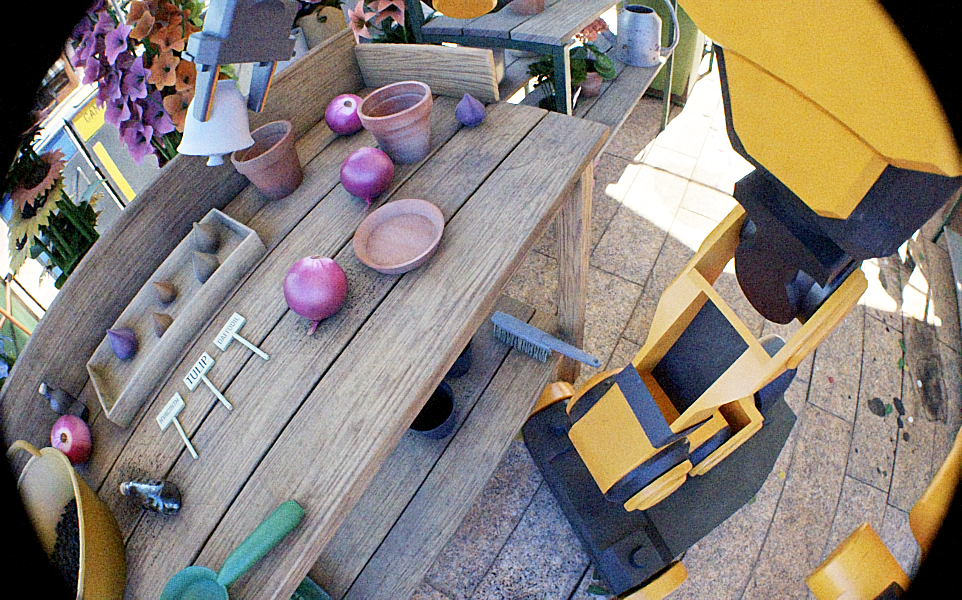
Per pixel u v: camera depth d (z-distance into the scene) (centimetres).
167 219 57.2
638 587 82.4
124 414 43.8
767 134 24.9
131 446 43.0
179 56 54.4
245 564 31.9
